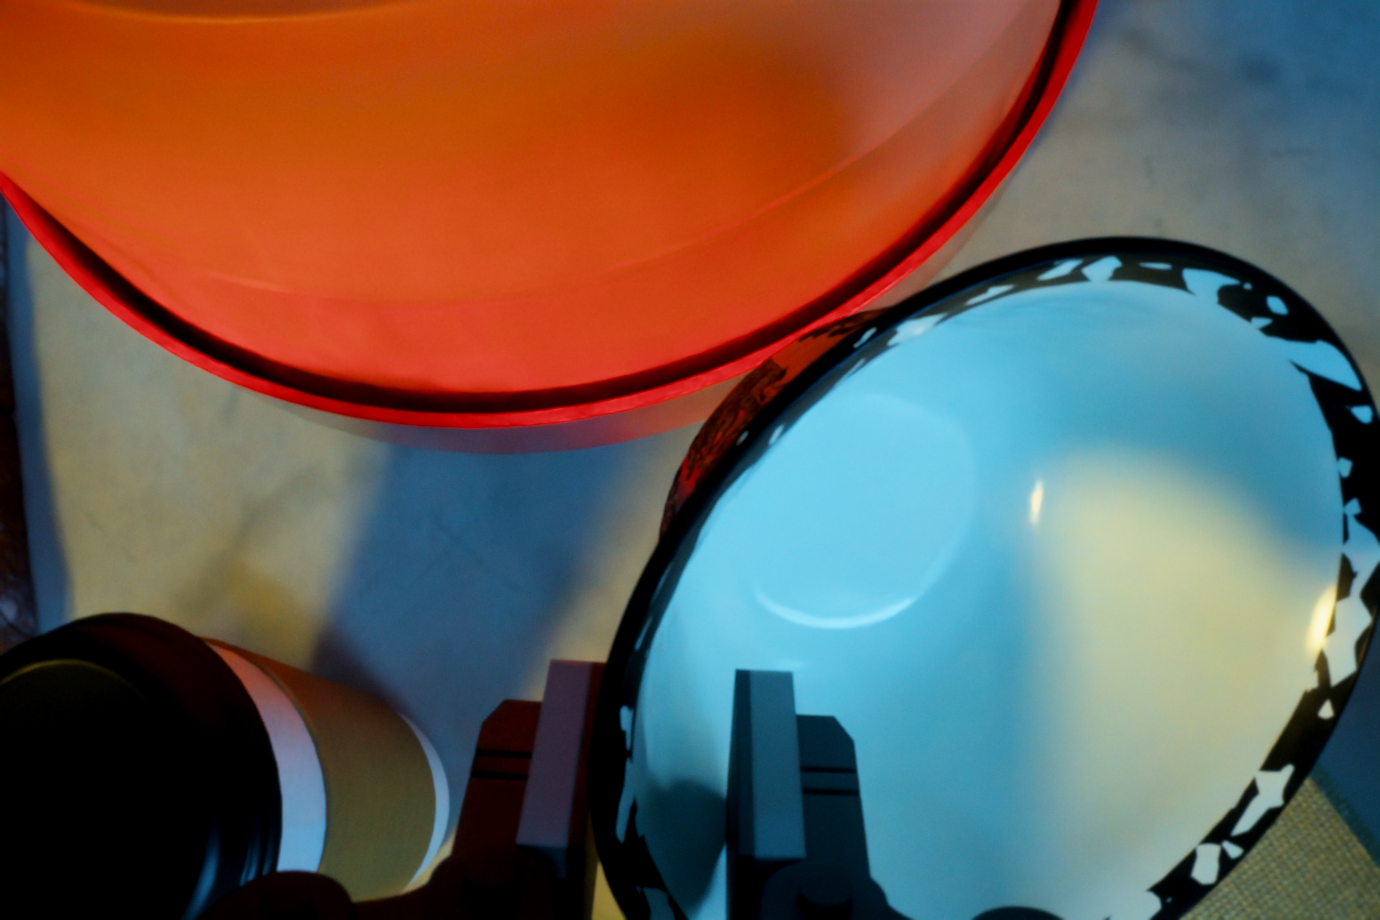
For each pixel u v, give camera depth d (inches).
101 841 8.89
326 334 9.57
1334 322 11.47
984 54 8.78
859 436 7.99
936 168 10.05
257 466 13.85
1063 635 8.25
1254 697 7.46
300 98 6.81
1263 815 7.42
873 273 11.25
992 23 8.64
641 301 9.30
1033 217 12.31
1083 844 7.70
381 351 9.82
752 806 5.94
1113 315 6.54
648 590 5.51
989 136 10.84
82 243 12.12
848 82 7.94
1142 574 7.94
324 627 13.34
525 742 6.54
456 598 13.05
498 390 10.75
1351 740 10.84
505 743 6.53
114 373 14.51
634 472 12.83
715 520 5.72
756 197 8.51
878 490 8.16
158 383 14.34
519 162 7.44
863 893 5.42
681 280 9.16
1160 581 7.86
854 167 8.75
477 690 12.83
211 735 8.87
